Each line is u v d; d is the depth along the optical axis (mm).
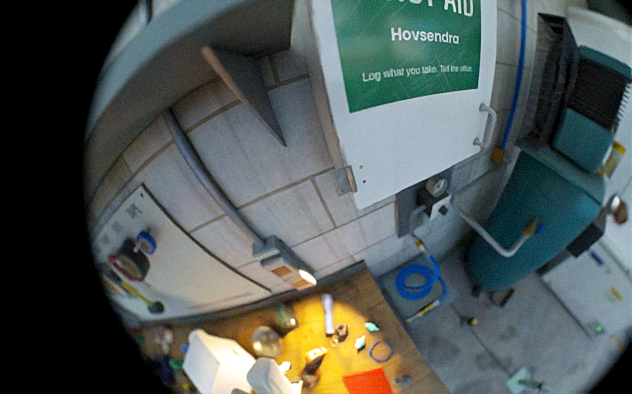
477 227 535
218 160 234
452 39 180
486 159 747
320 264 567
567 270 765
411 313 720
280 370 172
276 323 494
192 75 79
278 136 237
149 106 55
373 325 510
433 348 892
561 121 327
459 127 289
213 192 231
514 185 641
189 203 226
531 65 540
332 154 315
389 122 216
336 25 121
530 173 527
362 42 143
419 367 363
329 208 439
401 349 428
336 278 642
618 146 170
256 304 502
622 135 452
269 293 532
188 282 279
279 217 375
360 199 269
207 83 160
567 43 189
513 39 398
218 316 429
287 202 365
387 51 159
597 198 220
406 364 379
